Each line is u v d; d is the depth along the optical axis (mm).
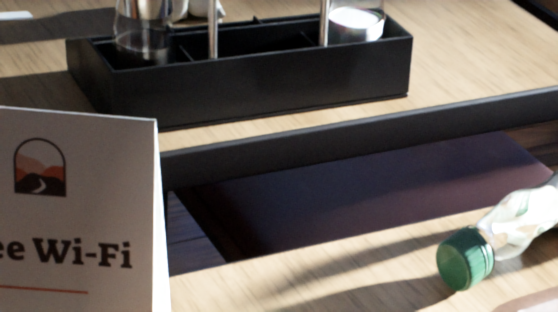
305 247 767
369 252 770
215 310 704
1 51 938
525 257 785
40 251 581
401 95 945
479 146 1465
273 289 727
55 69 924
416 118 936
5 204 572
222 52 914
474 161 1436
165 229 1557
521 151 1467
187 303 706
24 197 571
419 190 1369
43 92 892
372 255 767
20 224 576
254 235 1262
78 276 586
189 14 1031
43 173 568
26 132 560
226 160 868
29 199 572
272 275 738
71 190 571
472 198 1366
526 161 1448
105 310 593
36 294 589
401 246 779
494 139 1484
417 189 1371
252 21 975
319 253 763
